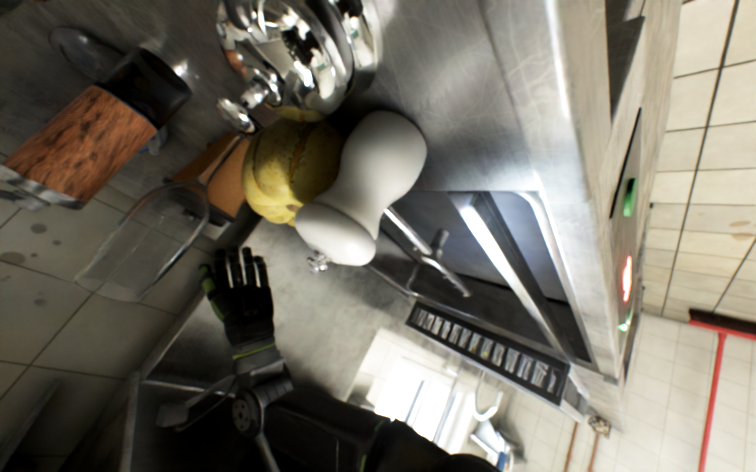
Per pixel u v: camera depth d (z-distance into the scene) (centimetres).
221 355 58.8
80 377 50.3
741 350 163.7
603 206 17.8
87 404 51.4
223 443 59.8
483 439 173.2
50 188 21.2
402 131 15.9
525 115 11.4
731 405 155.2
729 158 85.6
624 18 21.0
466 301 80.1
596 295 26.0
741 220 101.4
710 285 140.1
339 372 82.2
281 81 11.7
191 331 54.3
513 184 17.3
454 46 11.5
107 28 26.3
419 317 93.4
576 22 9.0
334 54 11.5
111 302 51.8
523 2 8.1
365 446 25.4
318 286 73.2
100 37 29.0
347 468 26.3
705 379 166.0
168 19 20.0
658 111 48.6
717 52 66.9
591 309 29.4
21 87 40.6
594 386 71.1
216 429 58.5
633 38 19.2
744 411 151.6
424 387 148.8
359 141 15.8
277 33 10.3
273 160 16.6
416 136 16.4
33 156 20.6
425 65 12.9
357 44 12.4
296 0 10.2
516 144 14.4
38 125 42.1
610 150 17.0
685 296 158.5
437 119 15.6
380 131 15.6
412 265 97.6
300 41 10.6
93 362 51.2
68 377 49.2
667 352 181.8
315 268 15.5
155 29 22.1
